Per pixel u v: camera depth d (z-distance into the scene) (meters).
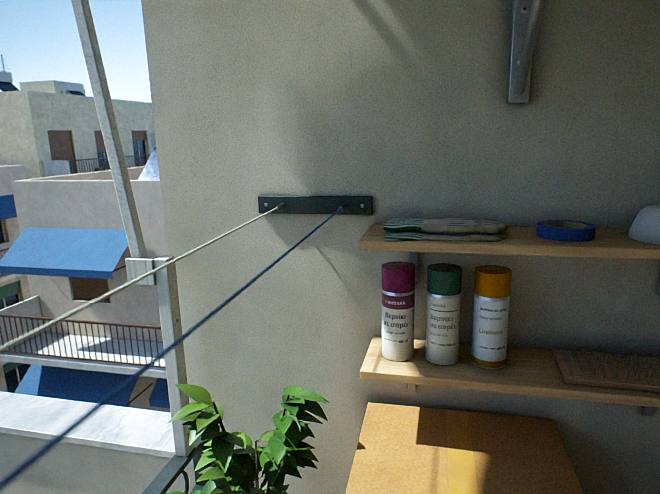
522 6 0.854
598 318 0.973
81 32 0.989
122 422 2.018
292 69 1.006
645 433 1.003
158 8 1.044
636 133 0.884
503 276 0.882
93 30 0.998
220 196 1.110
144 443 1.875
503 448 0.937
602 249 0.780
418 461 0.906
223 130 1.072
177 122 1.094
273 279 1.126
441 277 0.906
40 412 2.109
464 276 1.018
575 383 0.861
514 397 1.052
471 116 0.944
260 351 1.178
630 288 0.946
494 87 0.923
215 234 1.135
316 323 1.125
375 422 1.032
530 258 0.978
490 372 0.914
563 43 0.879
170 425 1.989
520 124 0.927
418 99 0.960
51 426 2.003
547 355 0.977
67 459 2.003
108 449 1.936
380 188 1.019
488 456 0.915
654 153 0.885
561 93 0.898
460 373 0.913
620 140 0.893
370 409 1.081
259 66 1.021
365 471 0.883
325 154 1.030
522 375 0.899
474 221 0.919
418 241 0.855
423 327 1.066
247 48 1.018
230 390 1.225
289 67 1.006
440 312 0.922
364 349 1.111
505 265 0.993
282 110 1.031
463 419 1.034
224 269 1.151
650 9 0.837
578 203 0.934
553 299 0.986
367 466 0.896
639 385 0.834
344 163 1.025
